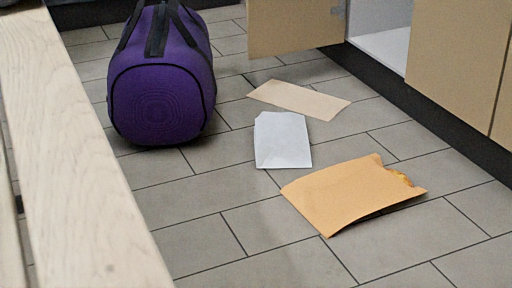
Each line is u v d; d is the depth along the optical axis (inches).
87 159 23.36
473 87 51.39
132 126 55.21
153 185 52.87
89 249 18.94
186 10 61.71
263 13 63.29
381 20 70.40
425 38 55.81
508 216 48.61
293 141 56.98
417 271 43.42
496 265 43.85
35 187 21.82
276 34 65.12
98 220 20.17
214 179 53.54
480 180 52.90
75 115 26.38
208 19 88.13
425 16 55.12
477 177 53.29
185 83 53.80
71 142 24.45
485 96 50.31
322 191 50.26
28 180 22.20
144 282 17.69
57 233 19.62
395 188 50.45
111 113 55.36
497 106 49.30
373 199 49.20
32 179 22.25
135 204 20.94
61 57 31.79
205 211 49.66
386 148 57.55
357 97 66.58
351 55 70.75
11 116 26.38
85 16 84.95
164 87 53.42
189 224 48.25
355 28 69.41
